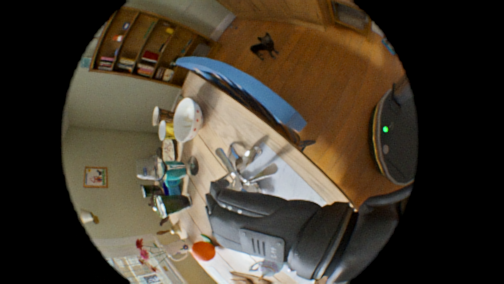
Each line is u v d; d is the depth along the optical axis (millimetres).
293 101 974
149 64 1248
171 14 900
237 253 326
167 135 452
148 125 1880
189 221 502
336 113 755
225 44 1520
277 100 150
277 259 64
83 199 367
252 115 320
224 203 106
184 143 512
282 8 715
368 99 561
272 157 283
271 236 70
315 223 56
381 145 372
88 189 497
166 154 625
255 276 266
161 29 983
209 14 1221
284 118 144
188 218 506
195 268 683
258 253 76
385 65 360
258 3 792
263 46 909
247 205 95
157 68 1380
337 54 682
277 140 279
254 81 171
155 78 1336
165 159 616
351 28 491
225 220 98
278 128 588
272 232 72
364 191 557
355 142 654
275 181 275
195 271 651
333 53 705
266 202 90
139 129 1779
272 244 67
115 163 1037
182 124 470
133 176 1133
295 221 68
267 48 911
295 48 929
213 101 412
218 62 221
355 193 608
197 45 1529
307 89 896
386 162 337
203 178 427
